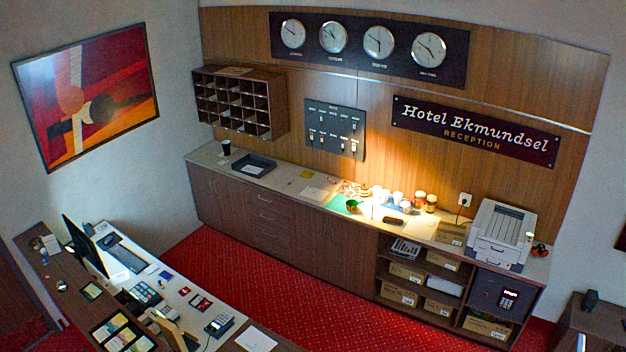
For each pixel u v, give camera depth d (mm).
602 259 2257
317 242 3194
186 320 2189
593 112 1901
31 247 2179
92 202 2926
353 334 2981
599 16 1651
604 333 2103
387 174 3017
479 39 2135
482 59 2187
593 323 2191
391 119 2736
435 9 2215
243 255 3815
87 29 2418
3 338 2429
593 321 2206
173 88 3368
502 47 2075
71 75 2423
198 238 4040
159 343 1674
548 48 1905
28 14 1996
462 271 2686
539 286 2178
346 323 3081
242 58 3280
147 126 3243
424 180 2851
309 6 2677
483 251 2324
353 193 3078
